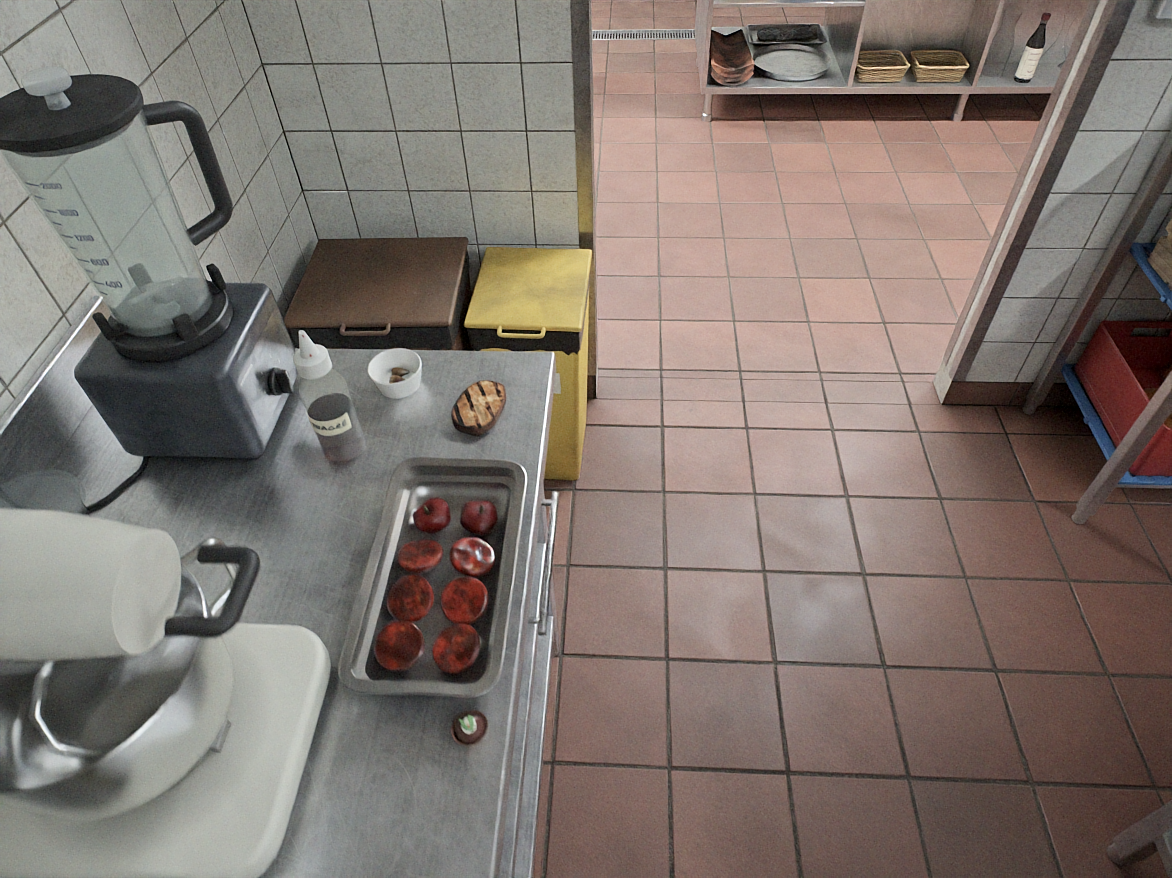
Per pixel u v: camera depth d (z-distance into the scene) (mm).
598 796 1642
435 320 1706
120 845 713
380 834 761
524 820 1425
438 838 757
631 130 3621
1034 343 2195
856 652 1846
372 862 744
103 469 1089
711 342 2605
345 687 864
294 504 1039
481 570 932
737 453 2273
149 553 570
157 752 641
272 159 1788
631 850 1570
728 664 1834
